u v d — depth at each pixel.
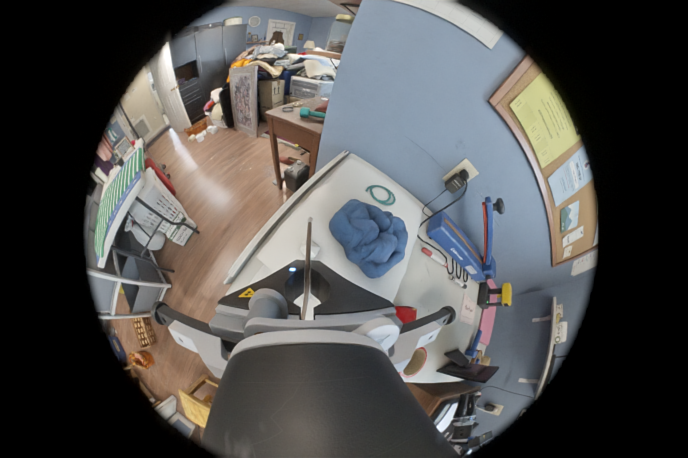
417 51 0.108
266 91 1.012
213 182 0.970
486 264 0.336
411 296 0.319
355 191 0.316
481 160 0.237
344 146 0.485
